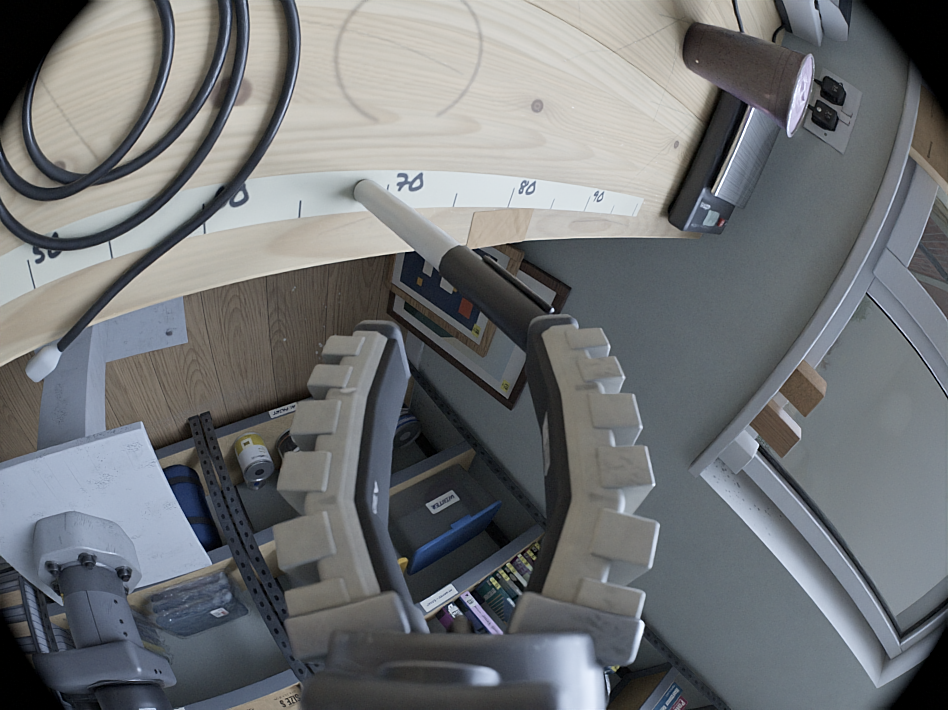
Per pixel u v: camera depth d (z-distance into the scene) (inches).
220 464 37.26
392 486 42.76
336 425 3.23
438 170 8.22
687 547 31.29
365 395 3.52
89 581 7.84
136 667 6.41
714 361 26.11
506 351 41.99
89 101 2.34
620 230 15.53
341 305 46.25
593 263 32.16
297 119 5.41
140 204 4.33
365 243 8.40
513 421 46.03
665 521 32.82
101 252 4.20
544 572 2.42
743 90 8.55
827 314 17.45
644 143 12.20
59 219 3.13
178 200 4.85
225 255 6.26
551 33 6.81
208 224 5.59
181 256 5.57
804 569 23.07
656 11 7.46
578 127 9.77
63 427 11.38
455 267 5.44
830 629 18.37
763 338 22.56
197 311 32.92
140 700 5.69
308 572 2.53
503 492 51.59
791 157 16.70
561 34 6.95
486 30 6.03
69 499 8.32
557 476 2.94
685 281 26.29
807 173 16.23
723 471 30.15
